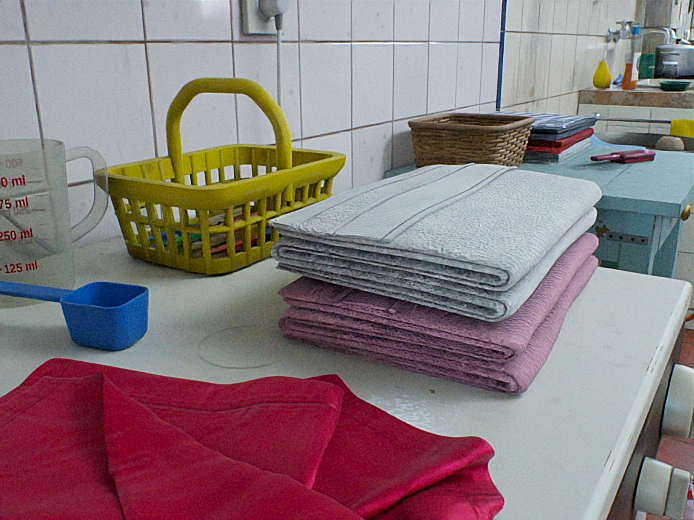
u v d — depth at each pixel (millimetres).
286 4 913
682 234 2404
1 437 326
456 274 361
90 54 720
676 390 498
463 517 259
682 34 4122
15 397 364
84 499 271
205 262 556
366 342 403
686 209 1272
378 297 405
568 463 309
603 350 423
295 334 427
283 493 254
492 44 1683
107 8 728
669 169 1308
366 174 1260
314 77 1071
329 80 1107
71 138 718
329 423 321
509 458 313
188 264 566
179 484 277
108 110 752
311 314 420
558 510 278
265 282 552
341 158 655
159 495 270
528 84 1971
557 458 313
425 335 381
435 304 380
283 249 426
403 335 385
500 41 1720
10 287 457
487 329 364
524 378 364
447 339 375
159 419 327
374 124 1257
